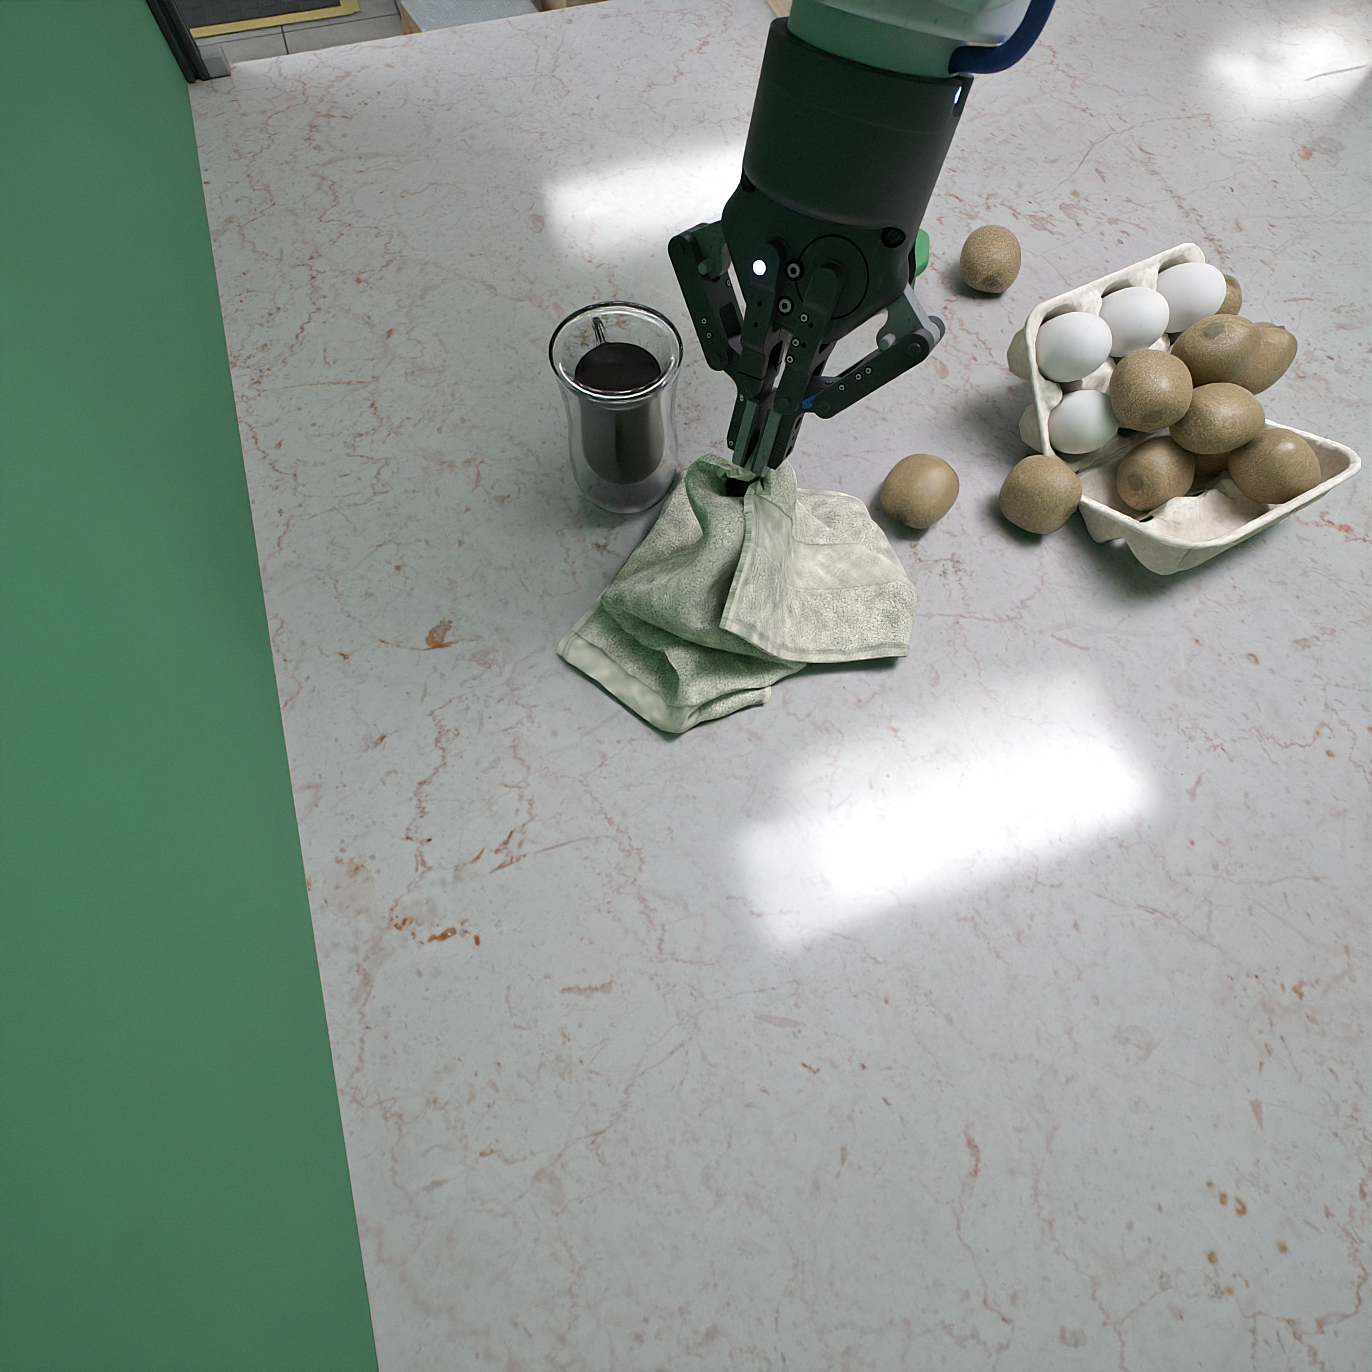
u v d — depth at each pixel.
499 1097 0.395
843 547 0.499
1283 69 0.772
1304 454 0.480
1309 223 0.678
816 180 0.279
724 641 0.452
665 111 0.727
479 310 0.618
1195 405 0.489
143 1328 0.223
